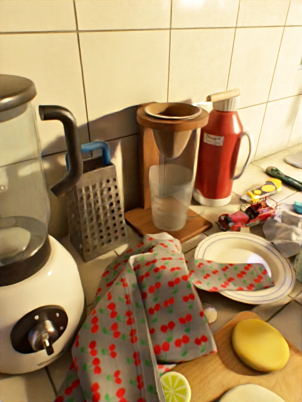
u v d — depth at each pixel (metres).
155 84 0.605
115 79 0.546
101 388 0.353
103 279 0.529
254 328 0.426
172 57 0.599
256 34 0.714
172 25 0.566
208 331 0.387
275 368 0.378
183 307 0.405
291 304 0.495
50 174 0.556
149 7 0.522
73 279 0.401
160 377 0.356
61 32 0.457
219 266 0.554
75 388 0.373
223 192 0.724
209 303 0.496
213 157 0.673
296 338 0.442
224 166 0.681
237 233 0.626
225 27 0.648
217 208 0.741
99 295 0.490
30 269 0.347
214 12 0.610
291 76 0.885
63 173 0.572
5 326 0.339
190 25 0.590
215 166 0.682
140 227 0.651
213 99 0.573
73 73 0.495
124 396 0.347
